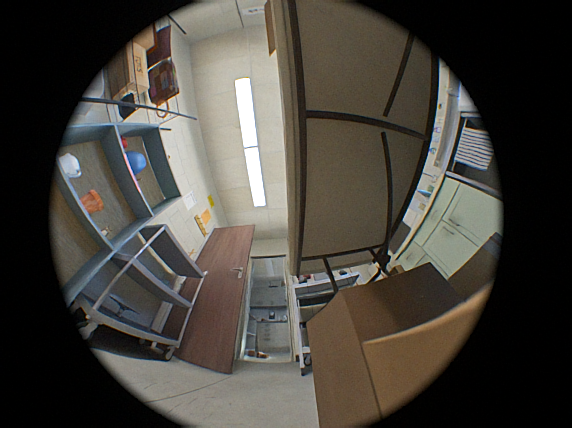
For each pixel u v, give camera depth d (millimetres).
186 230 1414
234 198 2490
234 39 814
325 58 192
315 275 2045
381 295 134
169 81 535
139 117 587
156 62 399
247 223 2869
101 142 322
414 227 850
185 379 246
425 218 732
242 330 1416
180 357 506
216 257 1546
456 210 419
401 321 92
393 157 358
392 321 97
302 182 386
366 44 135
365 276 1900
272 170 2182
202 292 1091
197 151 1663
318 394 121
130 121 513
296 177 424
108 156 391
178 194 1043
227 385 305
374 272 1641
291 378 456
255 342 2314
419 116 238
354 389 58
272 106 1547
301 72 200
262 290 3934
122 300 434
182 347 583
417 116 240
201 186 1828
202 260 1510
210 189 2128
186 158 1411
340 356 110
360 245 656
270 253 2760
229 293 1087
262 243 3072
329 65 204
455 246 419
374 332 94
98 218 374
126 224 603
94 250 323
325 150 368
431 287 114
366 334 95
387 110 230
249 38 828
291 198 454
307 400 194
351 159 380
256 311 3523
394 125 256
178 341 512
